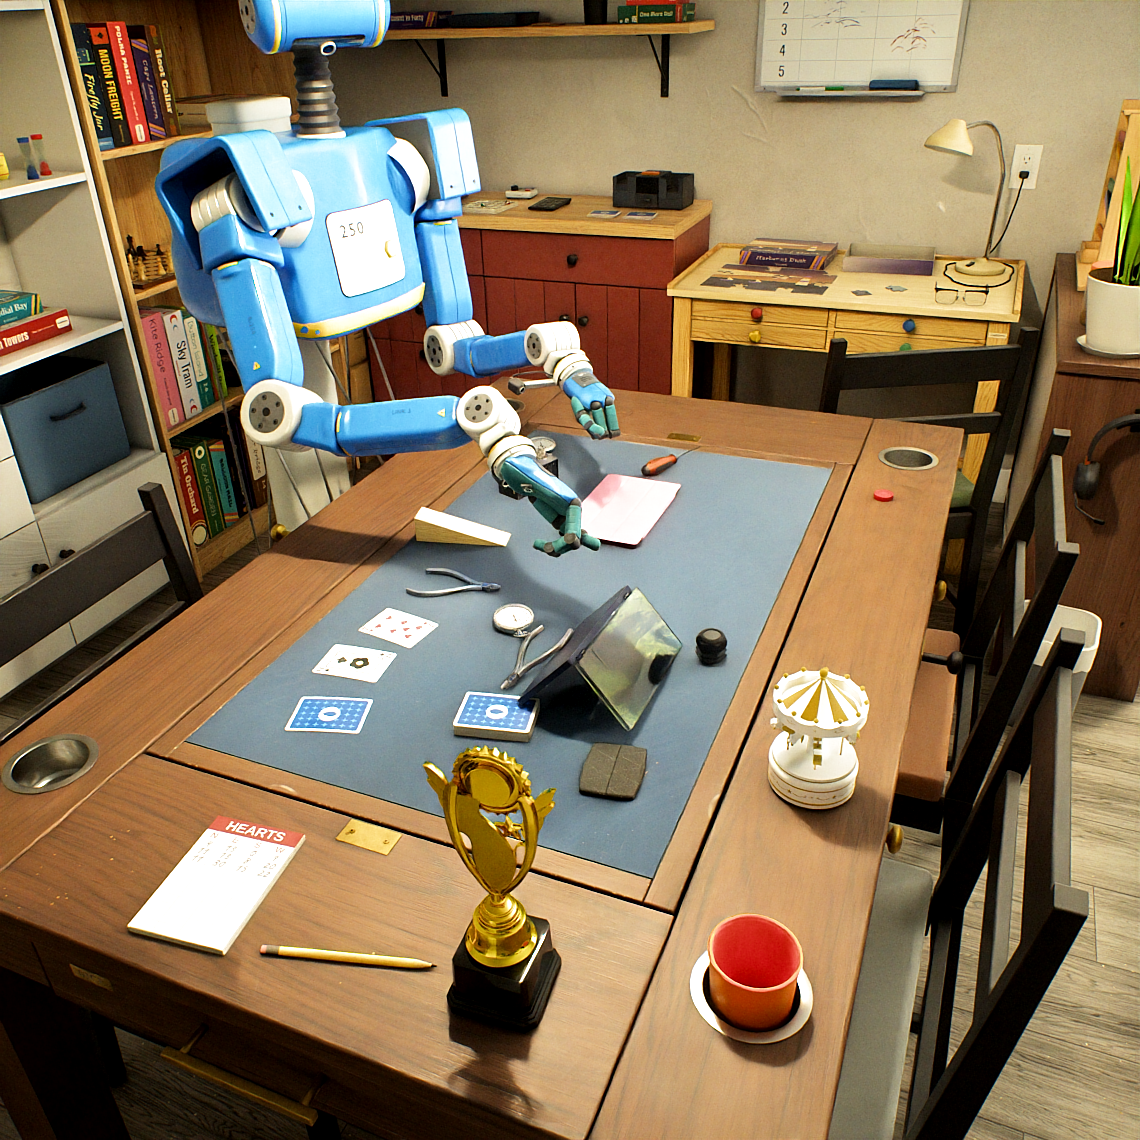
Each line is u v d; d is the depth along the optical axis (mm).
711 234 3218
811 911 907
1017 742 1150
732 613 1340
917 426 1873
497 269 3136
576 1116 749
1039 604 1278
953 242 2950
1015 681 1341
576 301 3082
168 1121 1541
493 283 3164
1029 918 857
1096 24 2579
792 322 2712
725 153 3085
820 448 1801
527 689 1168
